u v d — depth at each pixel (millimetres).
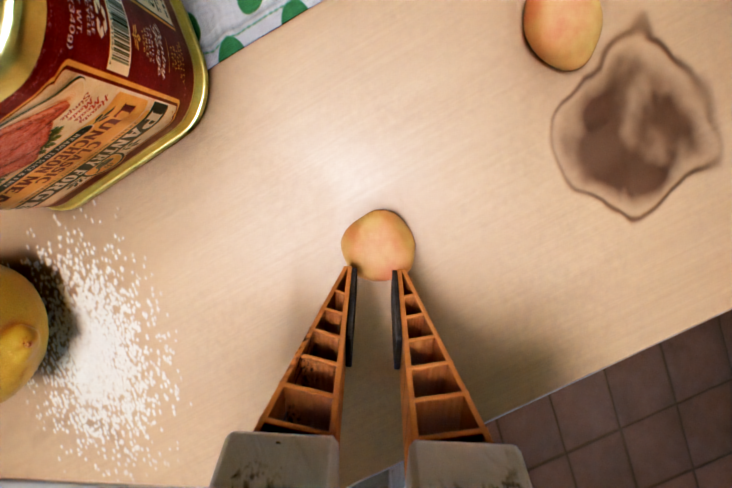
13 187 130
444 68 160
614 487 1056
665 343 1013
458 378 96
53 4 90
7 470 188
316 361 98
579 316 166
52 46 92
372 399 174
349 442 177
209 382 178
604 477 1056
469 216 164
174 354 178
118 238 174
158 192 171
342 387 101
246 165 168
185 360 178
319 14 161
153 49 129
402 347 108
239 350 176
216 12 162
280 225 170
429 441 78
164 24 140
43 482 58
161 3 143
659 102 155
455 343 170
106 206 173
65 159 132
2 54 84
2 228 177
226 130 167
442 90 160
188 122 161
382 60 161
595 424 1044
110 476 185
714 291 162
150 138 154
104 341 179
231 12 162
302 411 93
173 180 170
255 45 163
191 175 170
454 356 170
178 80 144
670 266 162
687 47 154
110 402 182
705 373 1014
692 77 154
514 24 157
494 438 1063
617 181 159
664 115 156
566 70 151
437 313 169
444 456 75
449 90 160
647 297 163
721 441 1028
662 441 1037
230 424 179
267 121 166
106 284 177
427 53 159
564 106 158
